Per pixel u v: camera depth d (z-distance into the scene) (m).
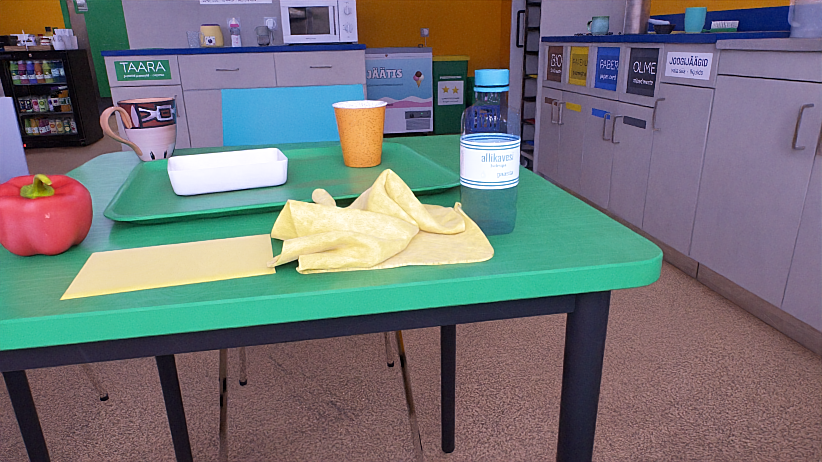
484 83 0.516
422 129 5.324
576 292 0.479
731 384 1.539
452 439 1.298
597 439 1.342
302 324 0.497
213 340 0.488
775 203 1.716
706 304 1.993
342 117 0.815
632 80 2.463
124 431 1.409
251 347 1.782
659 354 1.690
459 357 1.700
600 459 1.279
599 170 2.774
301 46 3.311
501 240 0.539
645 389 1.526
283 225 0.524
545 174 3.438
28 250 0.514
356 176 0.792
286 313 0.439
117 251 0.530
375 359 1.699
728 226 1.922
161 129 0.914
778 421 1.389
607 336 1.798
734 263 1.907
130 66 3.207
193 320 0.428
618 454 1.293
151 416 1.463
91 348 0.471
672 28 2.545
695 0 2.865
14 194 0.505
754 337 1.772
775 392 1.501
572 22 3.308
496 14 5.726
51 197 0.499
